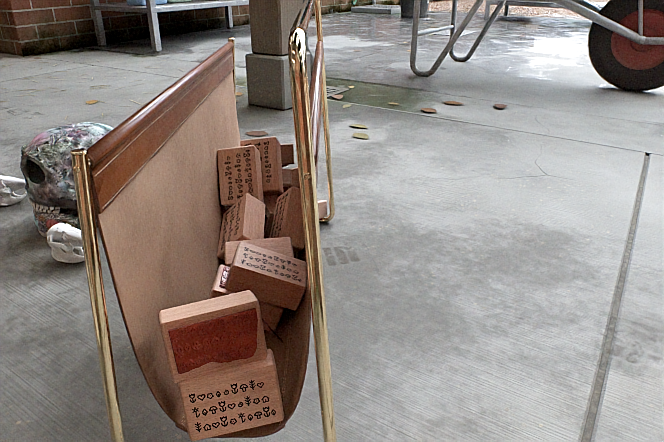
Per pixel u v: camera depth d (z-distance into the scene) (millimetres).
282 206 583
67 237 728
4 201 926
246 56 1536
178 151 452
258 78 1543
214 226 562
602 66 1830
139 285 352
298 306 466
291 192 571
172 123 428
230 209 585
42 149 759
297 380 378
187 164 480
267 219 610
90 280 294
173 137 438
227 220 575
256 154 602
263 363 363
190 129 492
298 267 482
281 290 456
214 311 351
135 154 345
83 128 801
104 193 297
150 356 361
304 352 361
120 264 323
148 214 374
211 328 350
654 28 1719
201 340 349
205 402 354
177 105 443
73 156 266
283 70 1486
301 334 419
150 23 2537
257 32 1497
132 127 333
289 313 497
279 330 487
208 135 565
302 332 414
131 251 341
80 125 811
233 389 356
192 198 492
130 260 339
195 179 506
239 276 448
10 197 930
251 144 629
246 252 470
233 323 355
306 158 256
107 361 317
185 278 451
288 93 1532
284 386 408
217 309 353
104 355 315
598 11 1875
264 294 457
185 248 460
